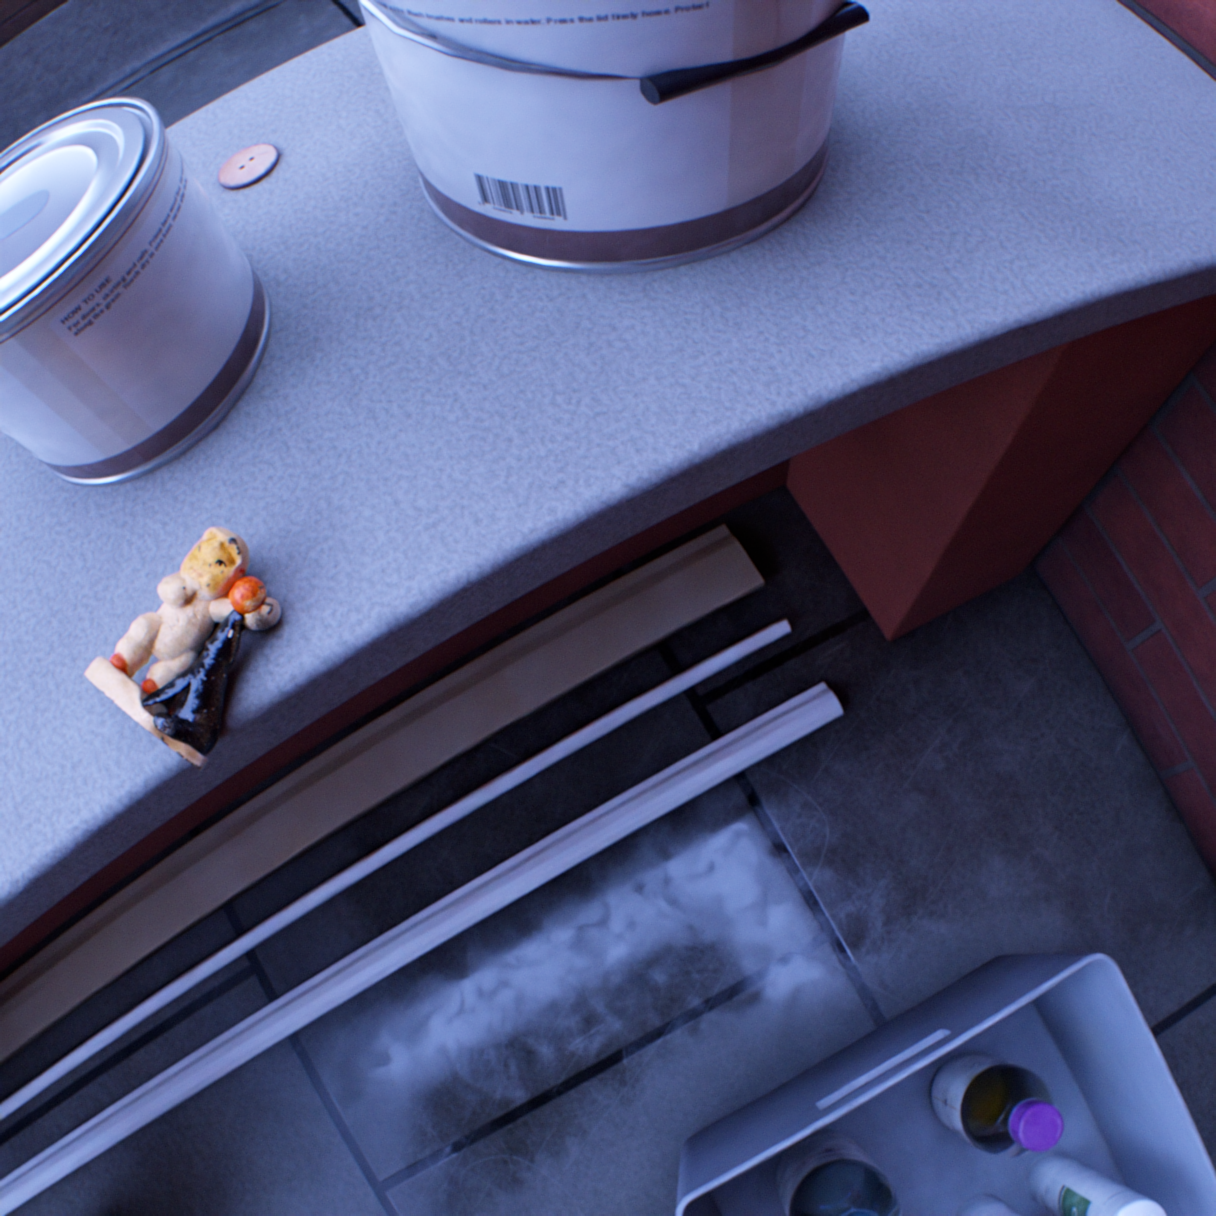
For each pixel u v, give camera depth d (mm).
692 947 910
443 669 919
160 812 337
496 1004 909
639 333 317
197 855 902
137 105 203
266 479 316
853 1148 794
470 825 914
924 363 321
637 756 915
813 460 816
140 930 895
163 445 306
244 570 302
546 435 316
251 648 314
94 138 205
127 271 223
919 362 320
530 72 207
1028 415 486
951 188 320
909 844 912
